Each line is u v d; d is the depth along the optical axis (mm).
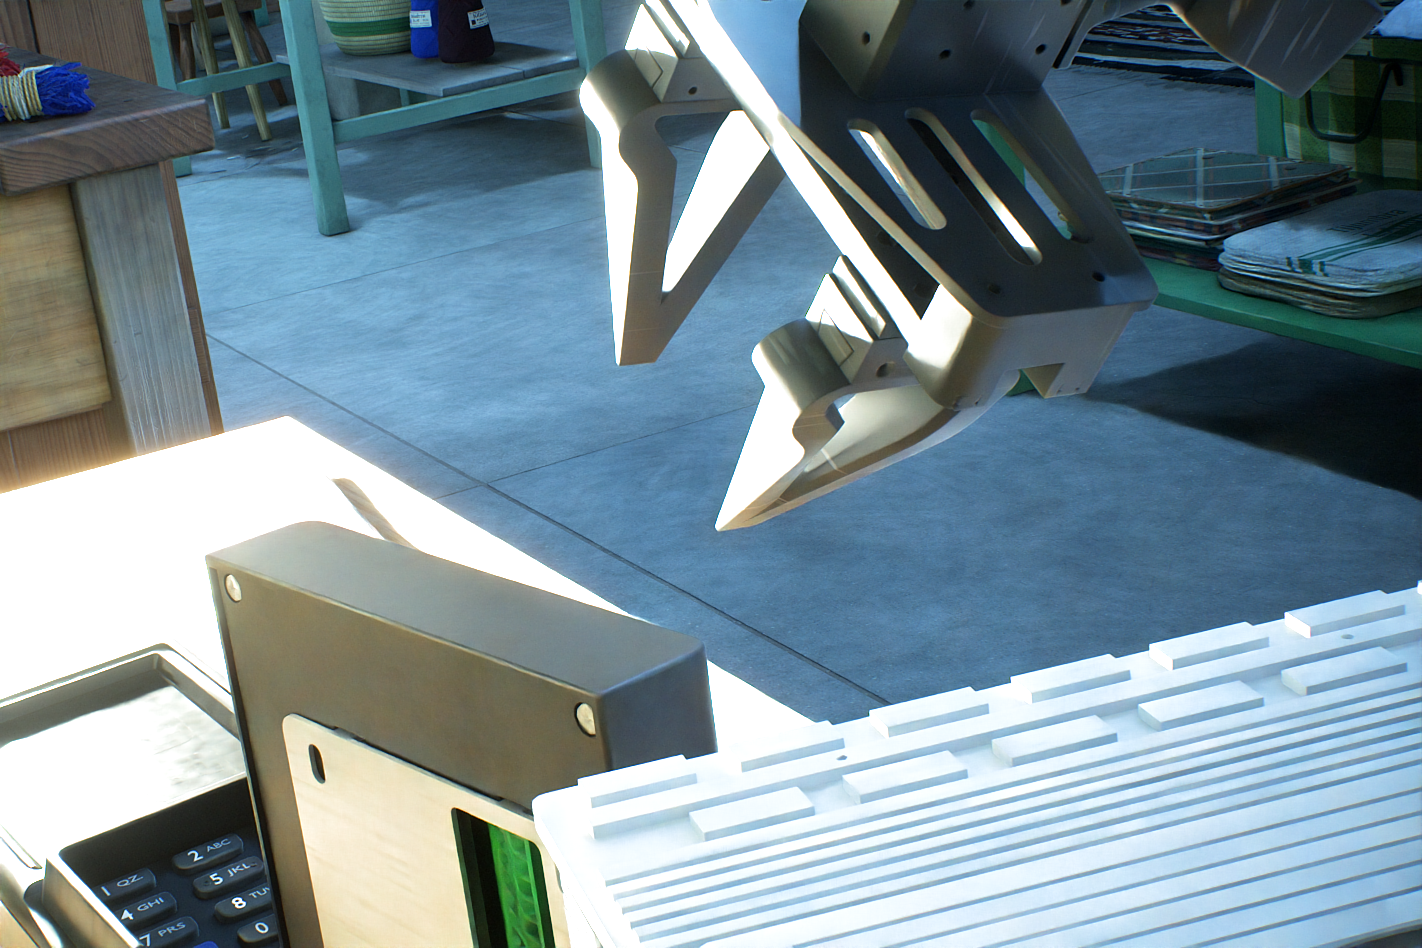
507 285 4216
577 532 2951
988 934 215
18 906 522
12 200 1585
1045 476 2894
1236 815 229
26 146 1534
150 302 1624
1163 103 4860
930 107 468
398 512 839
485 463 3269
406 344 3933
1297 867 219
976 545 2713
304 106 4743
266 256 4740
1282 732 244
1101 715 257
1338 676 254
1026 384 3208
